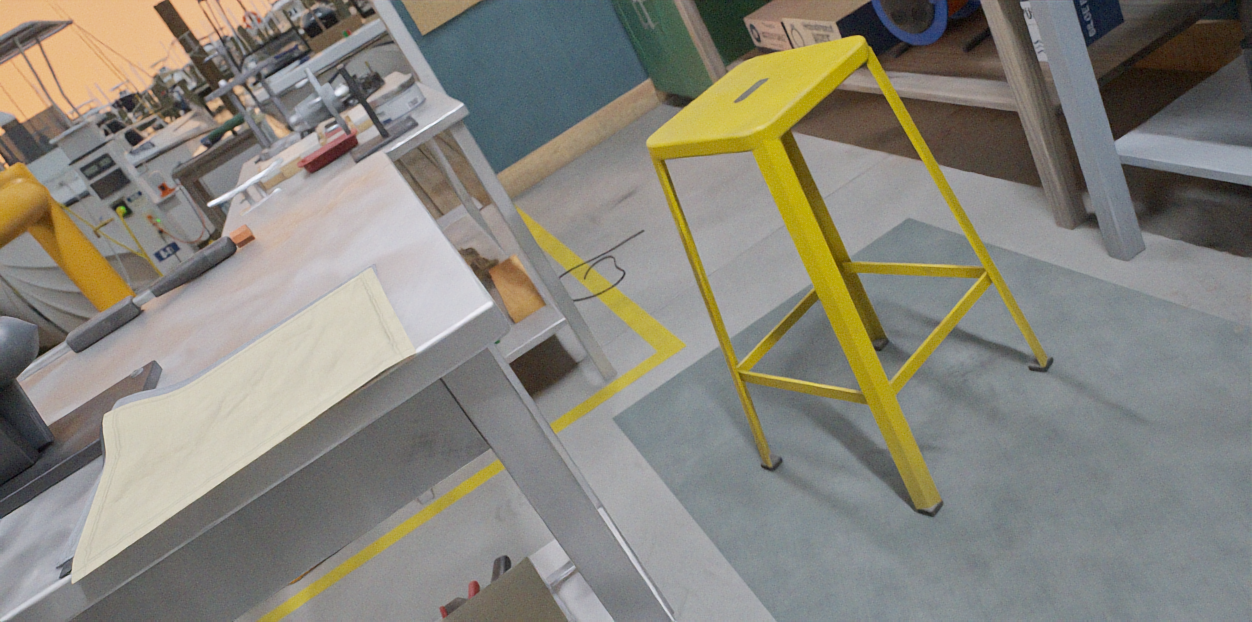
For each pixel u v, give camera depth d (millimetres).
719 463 1862
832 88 1345
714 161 3297
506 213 2162
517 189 4156
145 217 6232
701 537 1707
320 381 612
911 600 1370
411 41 3779
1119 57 1869
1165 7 1952
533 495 661
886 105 2953
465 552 2041
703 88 3600
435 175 5338
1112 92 2317
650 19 3590
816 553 1537
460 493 2259
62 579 559
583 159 4127
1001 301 1847
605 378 2360
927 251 2131
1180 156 1583
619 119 4210
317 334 701
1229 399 1388
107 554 553
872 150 2727
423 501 2301
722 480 1813
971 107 2640
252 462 573
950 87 2154
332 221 1036
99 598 568
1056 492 1403
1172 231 1768
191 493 564
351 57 8426
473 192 4594
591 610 1288
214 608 616
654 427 2083
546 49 4037
